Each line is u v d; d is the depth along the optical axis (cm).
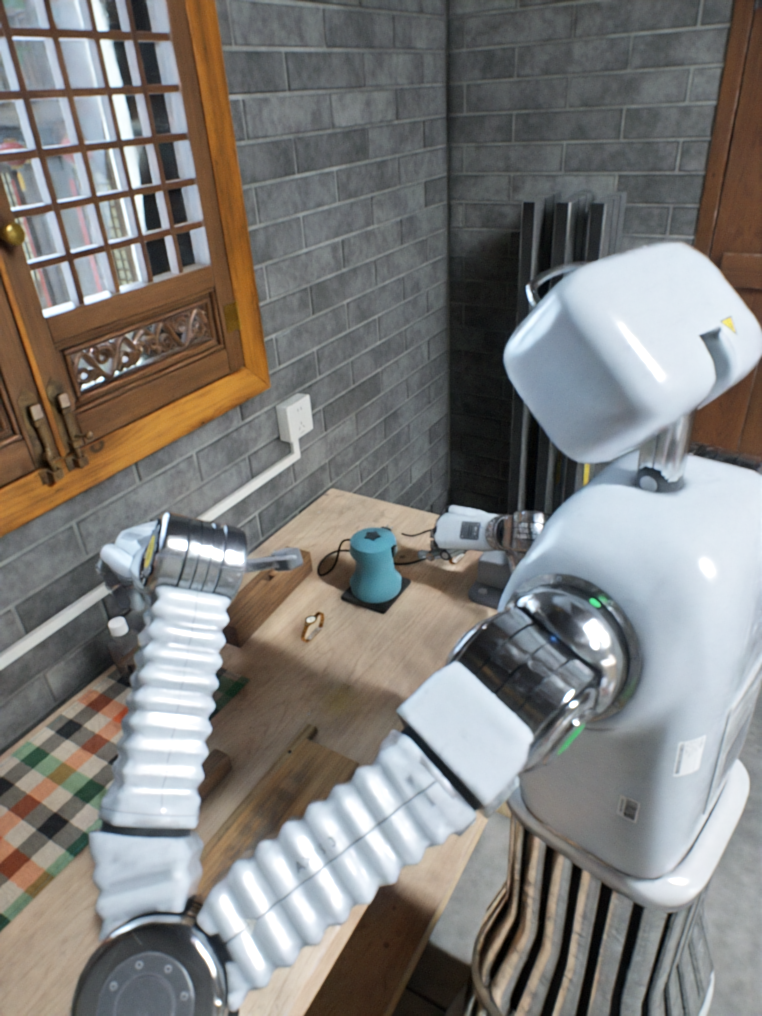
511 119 186.1
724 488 57.2
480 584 137.5
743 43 153.8
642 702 53.0
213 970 42.3
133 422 119.6
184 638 50.5
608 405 48.7
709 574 50.3
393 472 213.9
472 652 50.2
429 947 160.9
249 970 43.0
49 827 97.8
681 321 49.8
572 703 47.8
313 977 80.3
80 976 42.1
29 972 81.5
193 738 49.2
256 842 91.0
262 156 135.1
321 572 146.5
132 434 119.8
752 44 153.1
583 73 172.9
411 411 215.3
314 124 146.2
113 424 115.8
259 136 133.2
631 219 182.4
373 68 159.7
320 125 148.0
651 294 49.7
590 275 49.1
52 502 109.0
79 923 86.1
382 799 46.6
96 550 122.0
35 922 86.5
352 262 169.7
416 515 163.8
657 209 178.2
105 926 44.0
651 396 47.2
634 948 72.9
